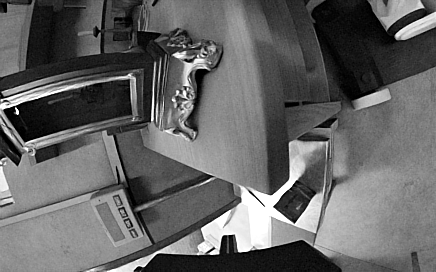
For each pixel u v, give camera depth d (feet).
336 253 2.342
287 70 0.429
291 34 0.478
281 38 0.415
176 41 0.380
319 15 1.314
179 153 0.790
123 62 0.286
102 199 1.393
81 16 1.170
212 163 0.529
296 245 0.202
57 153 1.255
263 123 0.311
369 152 1.720
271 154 0.322
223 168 0.480
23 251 0.704
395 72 0.855
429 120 0.730
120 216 1.519
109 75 0.277
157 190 2.197
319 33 1.854
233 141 0.406
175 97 0.412
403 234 1.051
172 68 0.345
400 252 1.015
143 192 2.057
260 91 0.295
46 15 0.695
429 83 0.622
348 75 1.399
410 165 1.069
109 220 1.425
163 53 0.316
